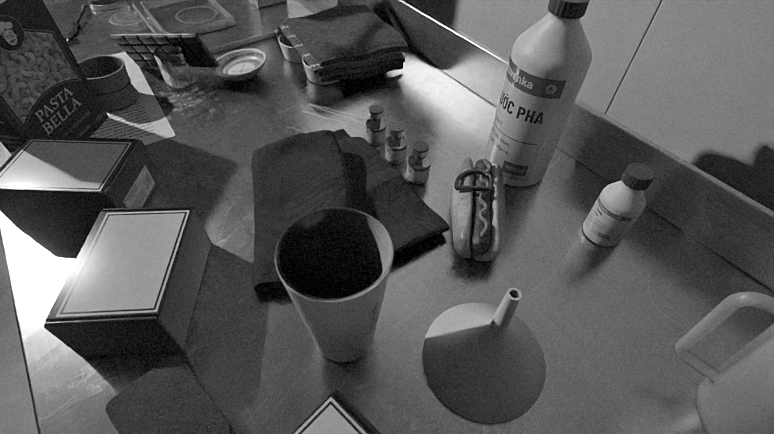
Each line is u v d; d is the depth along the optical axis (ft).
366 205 1.753
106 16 2.863
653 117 1.922
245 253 1.614
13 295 1.464
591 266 1.631
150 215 1.439
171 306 1.278
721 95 1.671
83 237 1.636
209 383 1.290
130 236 1.377
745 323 1.492
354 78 2.460
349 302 0.967
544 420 1.254
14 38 1.609
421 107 2.291
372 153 1.986
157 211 1.452
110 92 2.099
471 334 1.239
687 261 1.664
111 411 1.130
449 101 2.339
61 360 1.320
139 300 1.226
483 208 1.613
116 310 1.202
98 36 2.678
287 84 2.393
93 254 1.326
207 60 2.318
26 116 1.695
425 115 2.244
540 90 1.535
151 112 2.173
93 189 1.507
